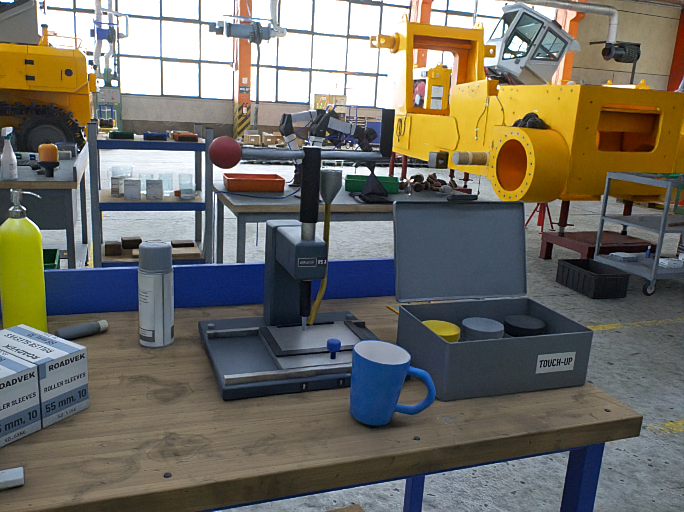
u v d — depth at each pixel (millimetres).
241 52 18495
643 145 6052
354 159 1082
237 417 941
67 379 902
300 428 920
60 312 1322
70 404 915
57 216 4283
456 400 1036
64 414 908
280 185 3571
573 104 5240
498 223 1272
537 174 5214
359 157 1082
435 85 14822
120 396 986
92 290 1333
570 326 1155
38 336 952
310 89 20253
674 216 5450
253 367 1061
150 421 916
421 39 8639
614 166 5485
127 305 1367
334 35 20079
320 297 1150
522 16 15338
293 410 972
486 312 1251
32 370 849
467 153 6137
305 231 1080
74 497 735
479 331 1138
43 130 8625
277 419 942
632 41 24083
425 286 1215
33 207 4217
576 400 1061
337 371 1054
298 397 1016
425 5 20074
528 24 16093
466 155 6120
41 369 861
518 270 1285
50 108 8564
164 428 899
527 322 1198
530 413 1006
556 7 21096
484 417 984
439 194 3817
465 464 915
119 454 828
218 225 3794
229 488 790
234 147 990
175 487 765
